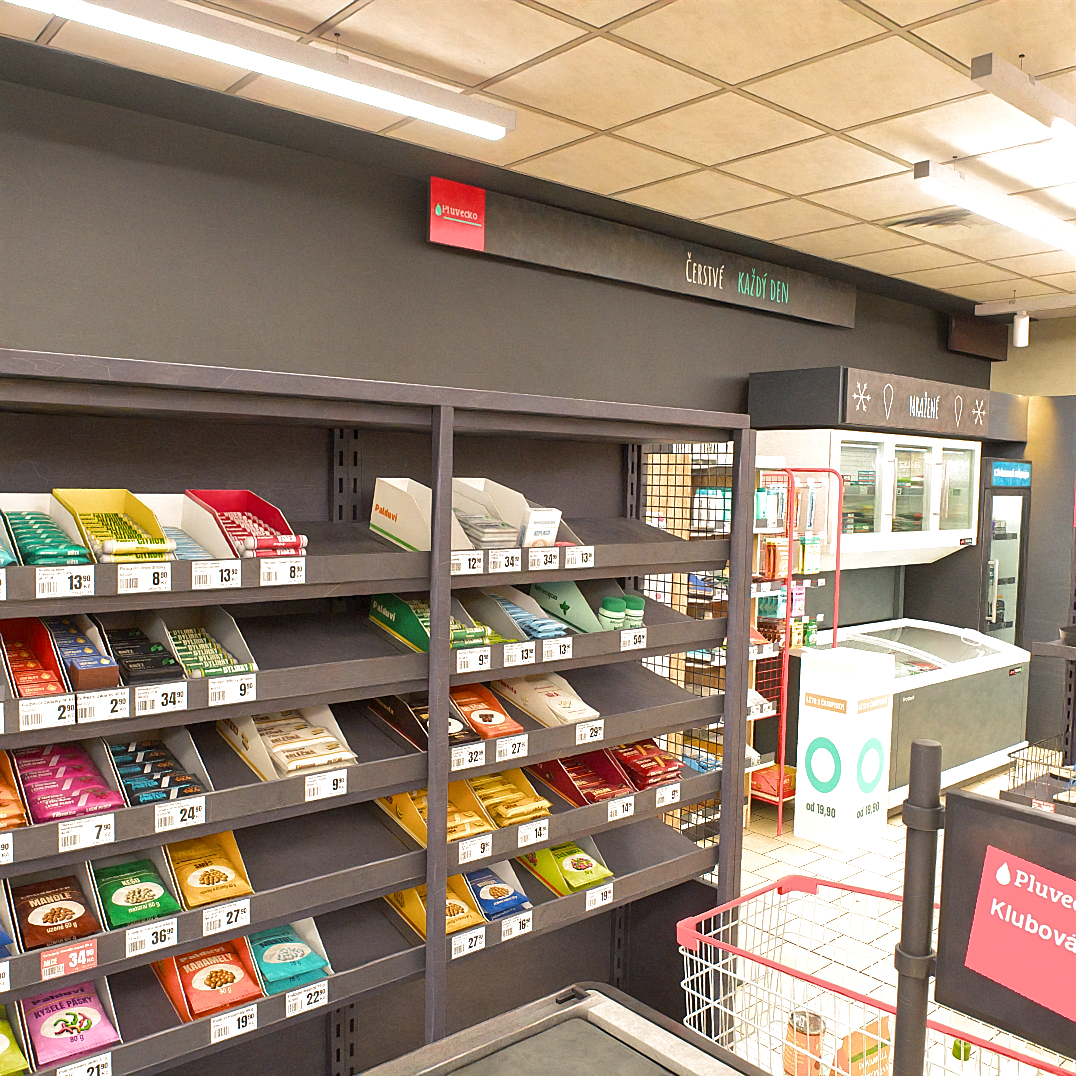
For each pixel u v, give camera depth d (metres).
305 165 3.957
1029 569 6.746
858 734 4.751
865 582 6.509
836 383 5.254
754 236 5.204
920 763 1.355
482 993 2.159
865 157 3.888
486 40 2.918
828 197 4.453
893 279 6.163
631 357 5.209
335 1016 1.903
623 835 2.217
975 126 3.510
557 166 4.105
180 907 1.411
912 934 1.369
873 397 5.400
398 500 1.772
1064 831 1.220
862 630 6.275
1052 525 6.622
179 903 1.426
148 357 3.606
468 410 1.691
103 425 1.578
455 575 1.670
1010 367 7.696
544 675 2.065
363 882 1.589
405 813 1.781
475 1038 1.665
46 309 3.372
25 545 1.308
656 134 3.694
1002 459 6.412
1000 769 6.022
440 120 3.141
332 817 1.780
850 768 4.725
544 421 1.801
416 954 1.665
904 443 5.741
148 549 1.349
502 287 4.634
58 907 1.348
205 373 1.346
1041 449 6.665
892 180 4.174
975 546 6.411
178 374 1.322
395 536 1.782
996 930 1.286
